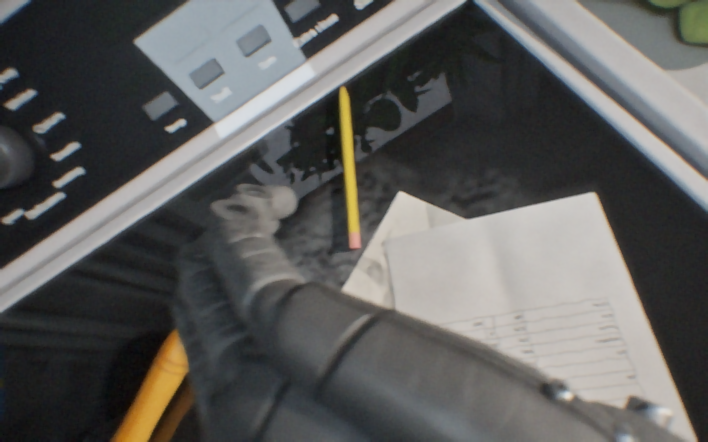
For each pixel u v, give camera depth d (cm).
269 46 36.7
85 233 41.0
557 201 26.7
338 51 37.5
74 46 35.6
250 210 9.1
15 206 39.2
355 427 5.6
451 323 26.0
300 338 5.8
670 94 26.1
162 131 38.2
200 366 9.0
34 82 36.3
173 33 35.9
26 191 38.9
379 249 29.6
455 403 5.0
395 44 35.8
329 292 6.3
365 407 5.4
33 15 34.8
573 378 23.0
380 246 29.6
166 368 28.7
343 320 5.9
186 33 36.0
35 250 41.0
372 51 36.3
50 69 36.0
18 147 36.4
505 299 25.6
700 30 29.5
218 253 8.0
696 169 25.2
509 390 5.1
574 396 5.3
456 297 26.5
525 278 25.5
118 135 38.0
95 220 40.5
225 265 7.7
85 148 38.2
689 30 30.1
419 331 5.8
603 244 24.9
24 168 37.0
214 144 39.2
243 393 6.5
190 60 36.6
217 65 36.5
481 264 26.7
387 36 36.3
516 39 32.1
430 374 5.3
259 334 6.4
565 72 29.6
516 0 32.5
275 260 7.2
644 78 26.9
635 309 23.3
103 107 37.2
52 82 36.4
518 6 32.5
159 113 37.3
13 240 40.2
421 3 36.8
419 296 27.3
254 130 37.6
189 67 36.8
